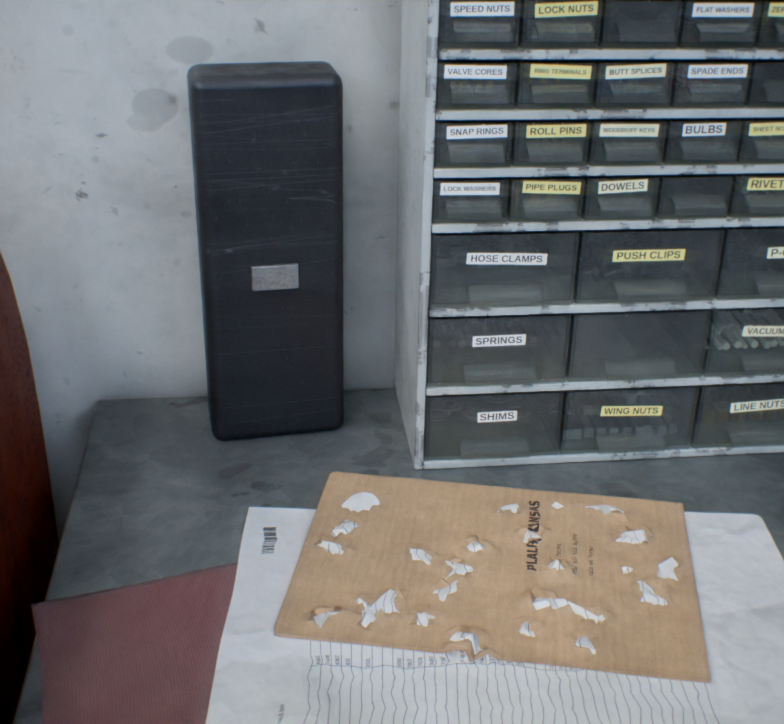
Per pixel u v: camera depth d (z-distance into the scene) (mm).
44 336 1034
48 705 700
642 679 733
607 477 956
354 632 761
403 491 921
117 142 961
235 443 992
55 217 984
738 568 842
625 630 771
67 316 1028
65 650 745
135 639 757
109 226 994
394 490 922
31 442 952
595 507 904
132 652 746
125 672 729
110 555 842
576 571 828
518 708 706
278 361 964
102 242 1000
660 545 861
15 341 905
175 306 1037
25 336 944
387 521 881
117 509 896
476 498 915
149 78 940
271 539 862
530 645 754
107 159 967
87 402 1070
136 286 1023
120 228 996
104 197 981
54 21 910
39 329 1030
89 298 1022
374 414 1045
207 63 940
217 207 890
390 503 905
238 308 934
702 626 777
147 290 1026
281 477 944
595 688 724
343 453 981
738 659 751
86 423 1080
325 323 959
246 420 983
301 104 869
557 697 716
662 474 963
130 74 937
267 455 975
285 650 750
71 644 750
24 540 913
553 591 806
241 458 970
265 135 873
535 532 871
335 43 946
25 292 1012
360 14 938
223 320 935
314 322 956
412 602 792
